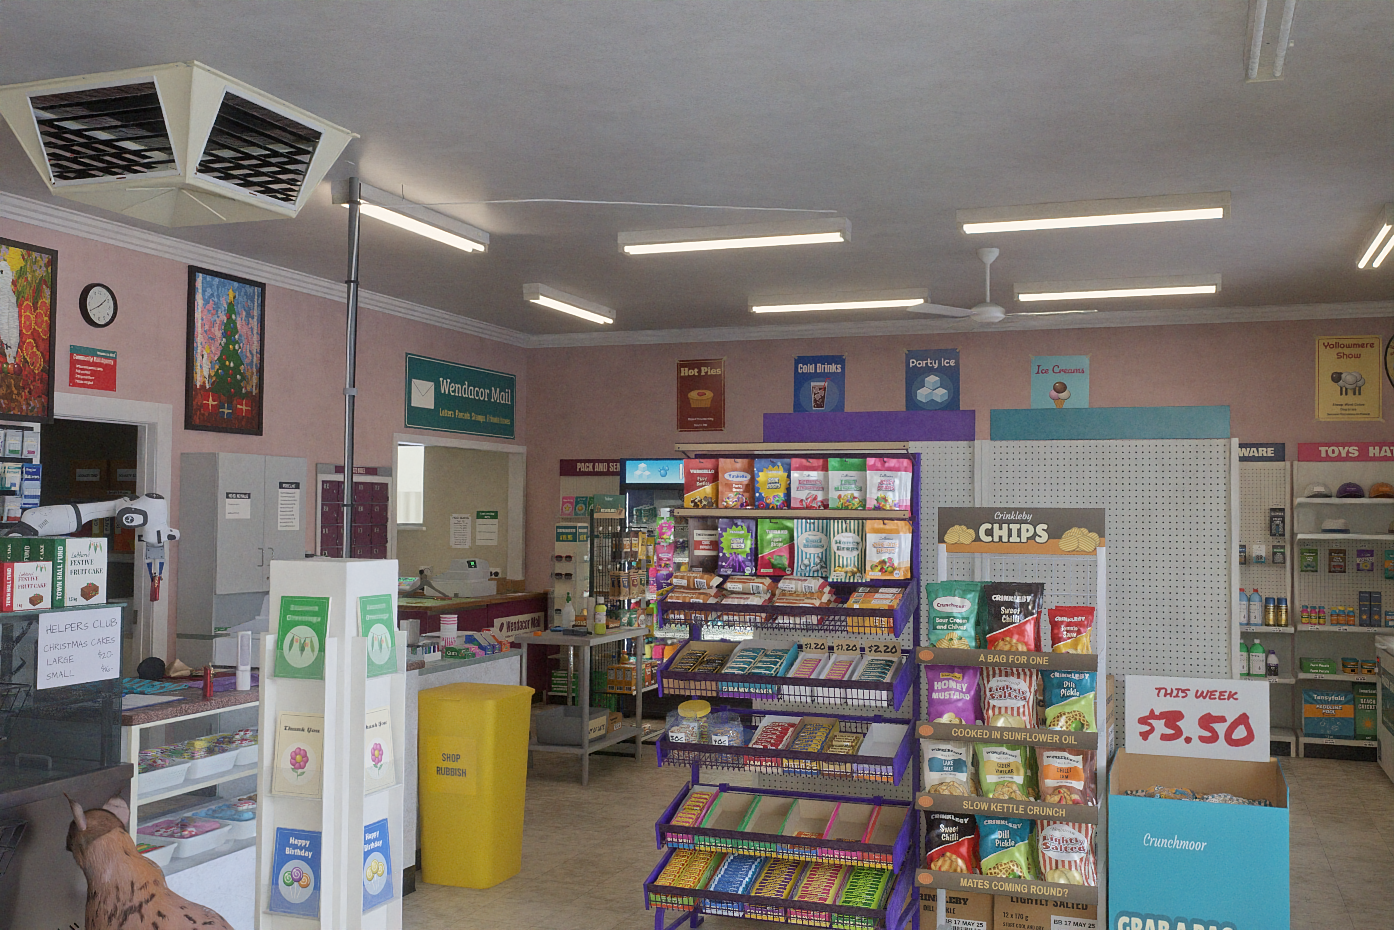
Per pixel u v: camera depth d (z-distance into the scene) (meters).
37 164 4.876
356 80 4.689
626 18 4.073
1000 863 4.547
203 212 5.284
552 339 11.472
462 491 11.782
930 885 4.577
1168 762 5.147
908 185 6.122
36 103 4.940
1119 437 5.435
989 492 5.600
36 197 6.522
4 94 4.806
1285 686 9.423
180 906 3.728
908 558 4.931
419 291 9.249
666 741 4.887
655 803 7.439
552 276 8.604
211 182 4.793
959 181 6.040
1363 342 9.365
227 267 7.976
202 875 4.480
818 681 4.706
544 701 11.342
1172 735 5.141
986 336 10.265
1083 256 7.773
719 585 5.257
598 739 8.205
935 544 5.669
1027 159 5.654
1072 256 7.776
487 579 10.848
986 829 4.632
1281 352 9.546
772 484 4.994
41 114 5.027
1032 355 10.141
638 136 5.359
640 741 8.645
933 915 5.138
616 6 3.977
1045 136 5.306
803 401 10.743
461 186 6.220
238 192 4.939
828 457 5.105
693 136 5.352
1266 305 9.508
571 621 8.524
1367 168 5.749
